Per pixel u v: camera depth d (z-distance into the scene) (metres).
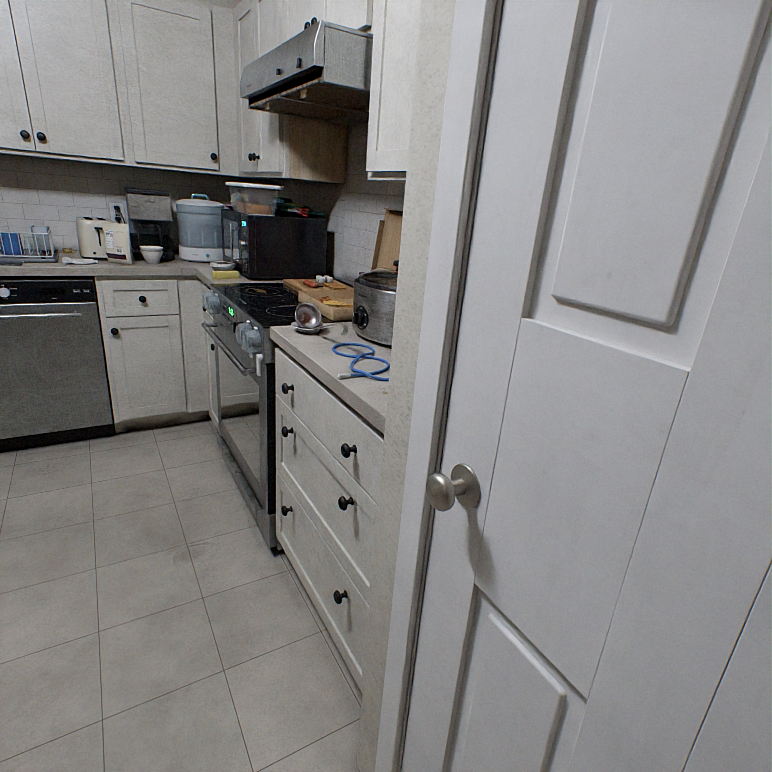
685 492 0.441
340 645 1.372
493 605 0.711
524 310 0.583
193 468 2.440
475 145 0.609
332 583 1.392
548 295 0.559
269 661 1.479
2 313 2.201
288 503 1.668
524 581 0.634
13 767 1.184
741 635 0.417
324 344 1.415
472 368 0.671
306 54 1.396
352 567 1.234
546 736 0.640
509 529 0.646
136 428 2.768
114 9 2.278
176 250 3.008
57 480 2.266
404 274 0.789
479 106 0.593
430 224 0.714
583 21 0.485
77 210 2.701
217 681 1.410
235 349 1.915
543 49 0.515
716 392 0.409
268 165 2.262
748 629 0.411
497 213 0.597
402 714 0.968
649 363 0.455
